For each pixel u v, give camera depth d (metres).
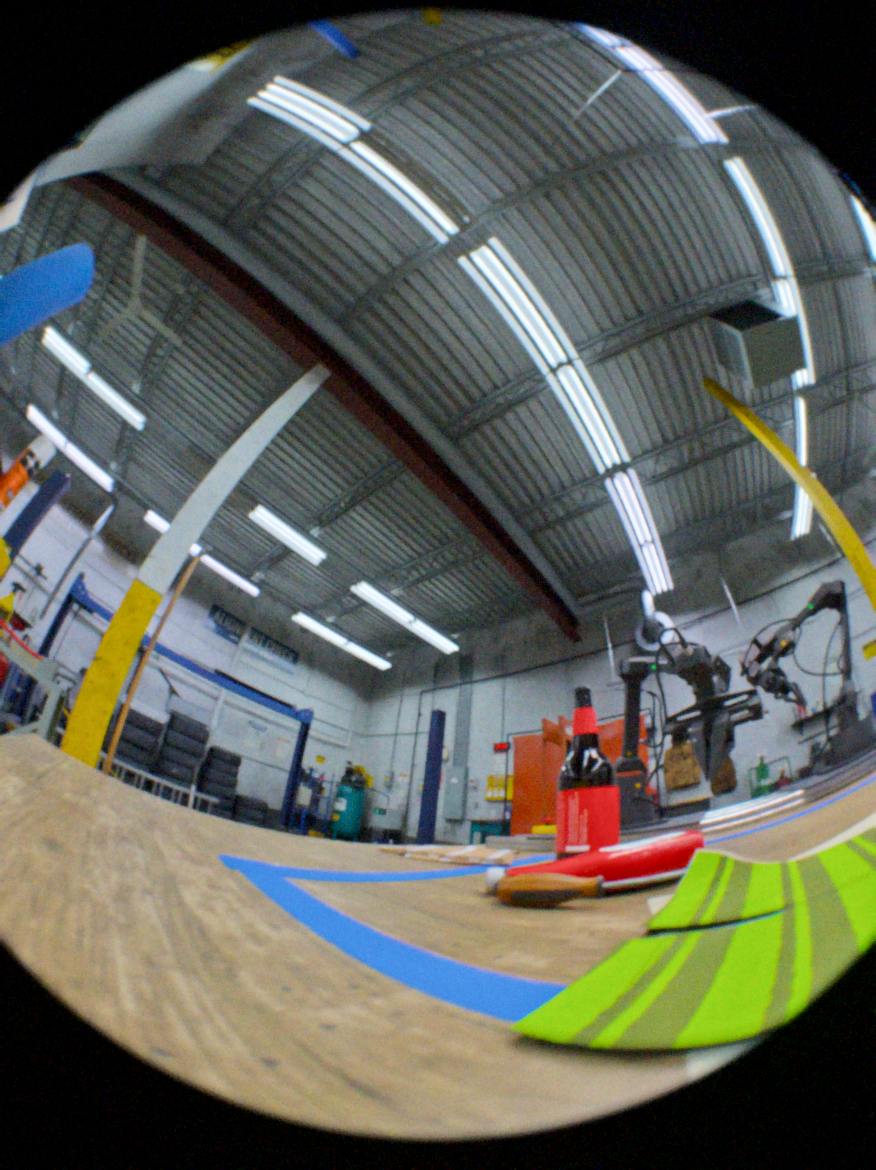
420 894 0.232
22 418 2.525
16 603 2.759
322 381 2.498
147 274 2.075
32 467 0.369
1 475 0.317
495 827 4.331
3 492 0.300
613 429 2.877
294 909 0.137
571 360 2.472
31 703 2.346
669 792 3.424
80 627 3.749
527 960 0.095
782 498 3.724
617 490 3.470
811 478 1.360
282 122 0.941
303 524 5.293
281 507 5.102
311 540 4.828
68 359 2.126
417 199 1.510
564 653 5.768
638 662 0.693
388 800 6.012
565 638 5.983
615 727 2.776
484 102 0.891
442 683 7.251
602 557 5.340
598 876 0.188
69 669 3.363
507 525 3.904
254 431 1.820
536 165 1.461
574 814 0.357
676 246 1.777
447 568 5.095
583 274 2.311
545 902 0.185
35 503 1.347
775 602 3.639
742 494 3.852
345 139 1.017
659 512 4.433
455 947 0.116
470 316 2.854
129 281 2.075
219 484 1.546
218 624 6.021
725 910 0.077
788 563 3.688
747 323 1.405
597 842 0.320
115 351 2.806
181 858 0.151
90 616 3.959
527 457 4.117
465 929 0.146
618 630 5.371
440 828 5.218
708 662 0.373
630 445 3.742
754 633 3.708
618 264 2.138
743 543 4.439
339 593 6.858
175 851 0.159
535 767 3.056
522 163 1.476
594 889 0.177
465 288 2.623
